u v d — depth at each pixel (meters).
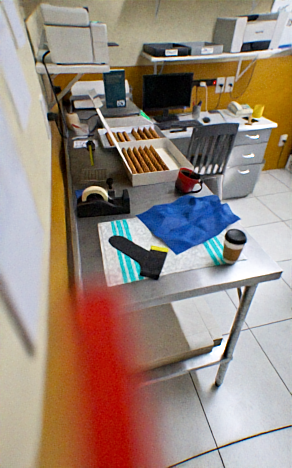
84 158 1.517
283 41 2.537
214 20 2.297
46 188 0.639
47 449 0.337
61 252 0.720
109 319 0.101
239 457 1.230
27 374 0.284
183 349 1.187
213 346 1.263
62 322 0.558
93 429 0.083
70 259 0.947
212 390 1.410
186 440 1.258
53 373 0.407
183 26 2.258
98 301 0.104
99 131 1.796
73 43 0.915
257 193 2.945
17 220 0.317
